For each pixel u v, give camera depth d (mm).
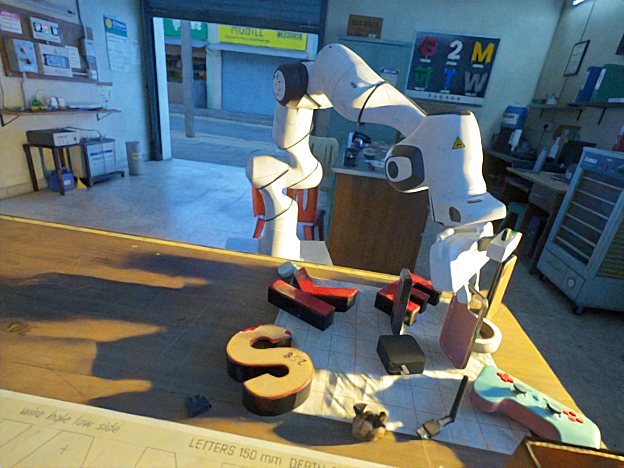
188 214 3341
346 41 4046
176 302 692
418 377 571
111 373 512
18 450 393
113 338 580
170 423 443
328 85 718
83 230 955
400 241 2088
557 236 2682
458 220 500
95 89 4075
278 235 1147
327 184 3327
